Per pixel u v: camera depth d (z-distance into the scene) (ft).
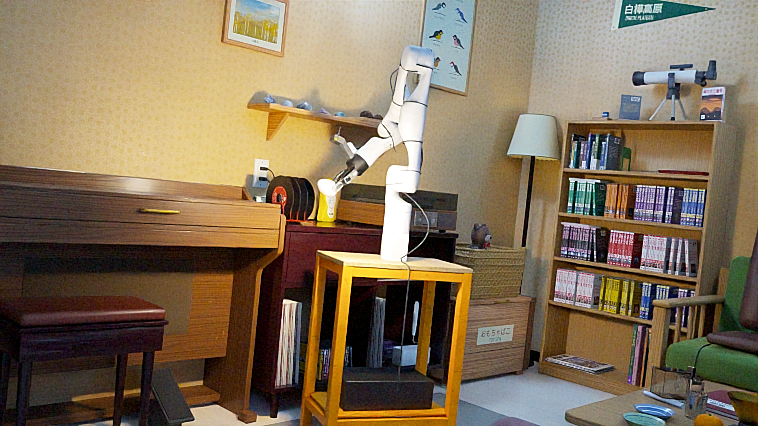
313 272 9.053
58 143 8.054
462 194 13.140
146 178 8.210
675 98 11.745
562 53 13.841
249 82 9.740
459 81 12.715
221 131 9.507
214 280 8.955
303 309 10.682
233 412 8.995
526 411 10.409
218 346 9.084
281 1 9.890
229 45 9.471
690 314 10.415
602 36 13.260
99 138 8.375
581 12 13.594
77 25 8.078
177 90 9.011
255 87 9.814
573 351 13.291
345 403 7.890
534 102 14.234
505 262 12.028
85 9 8.123
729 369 9.003
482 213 13.610
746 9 11.482
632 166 12.667
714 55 11.805
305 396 8.436
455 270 8.076
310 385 8.450
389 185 8.201
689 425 5.920
